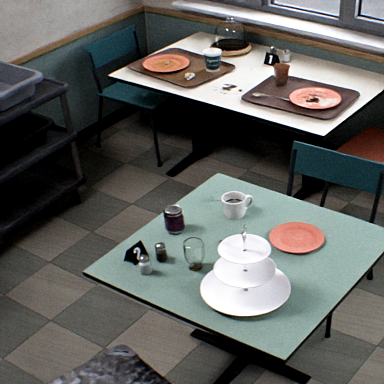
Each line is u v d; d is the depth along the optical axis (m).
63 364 2.724
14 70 3.092
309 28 3.577
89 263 3.252
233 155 4.085
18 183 3.519
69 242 3.371
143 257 2.180
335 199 3.768
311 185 3.737
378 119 3.784
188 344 2.867
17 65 3.387
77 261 3.259
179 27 4.028
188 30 4.010
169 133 4.265
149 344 2.853
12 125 3.395
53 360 2.737
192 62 3.559
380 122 3.791
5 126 3.375
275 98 3.254
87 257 3.287
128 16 3.958
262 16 3.702
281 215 2.522
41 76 3.004
